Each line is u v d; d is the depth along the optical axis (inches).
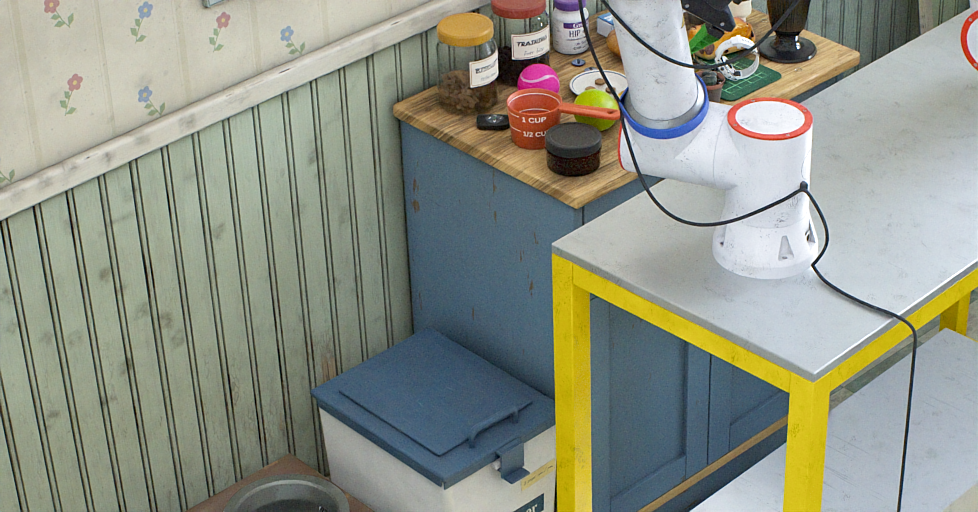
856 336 111.75
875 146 127.76
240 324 135.20
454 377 137.30
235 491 137.80
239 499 136.96
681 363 142.28
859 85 134.07
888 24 170.95
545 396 135.66
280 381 140.00
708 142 114.05
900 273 116.46
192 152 126.33
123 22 118.99
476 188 133.51
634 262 118.17
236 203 130.59
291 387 140.97
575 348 123.19
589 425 127.41
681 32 108.80
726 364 145.49
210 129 126.51
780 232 115.39
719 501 136.83
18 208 118.38
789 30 137.63
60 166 119.55
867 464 139.32
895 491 136.96
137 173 124.21
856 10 167.00
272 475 139.01
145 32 120.39
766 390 151.02
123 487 134.15
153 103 123.07
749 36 139.07
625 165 117.14
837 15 163.30
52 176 119.12
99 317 126.80
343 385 137.37
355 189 137.20
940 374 147.07
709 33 124.52
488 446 131.70
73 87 118.54
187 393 134.55
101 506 133.48
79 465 130.88
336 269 139.13
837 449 140.71
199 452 137.53
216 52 124.69
